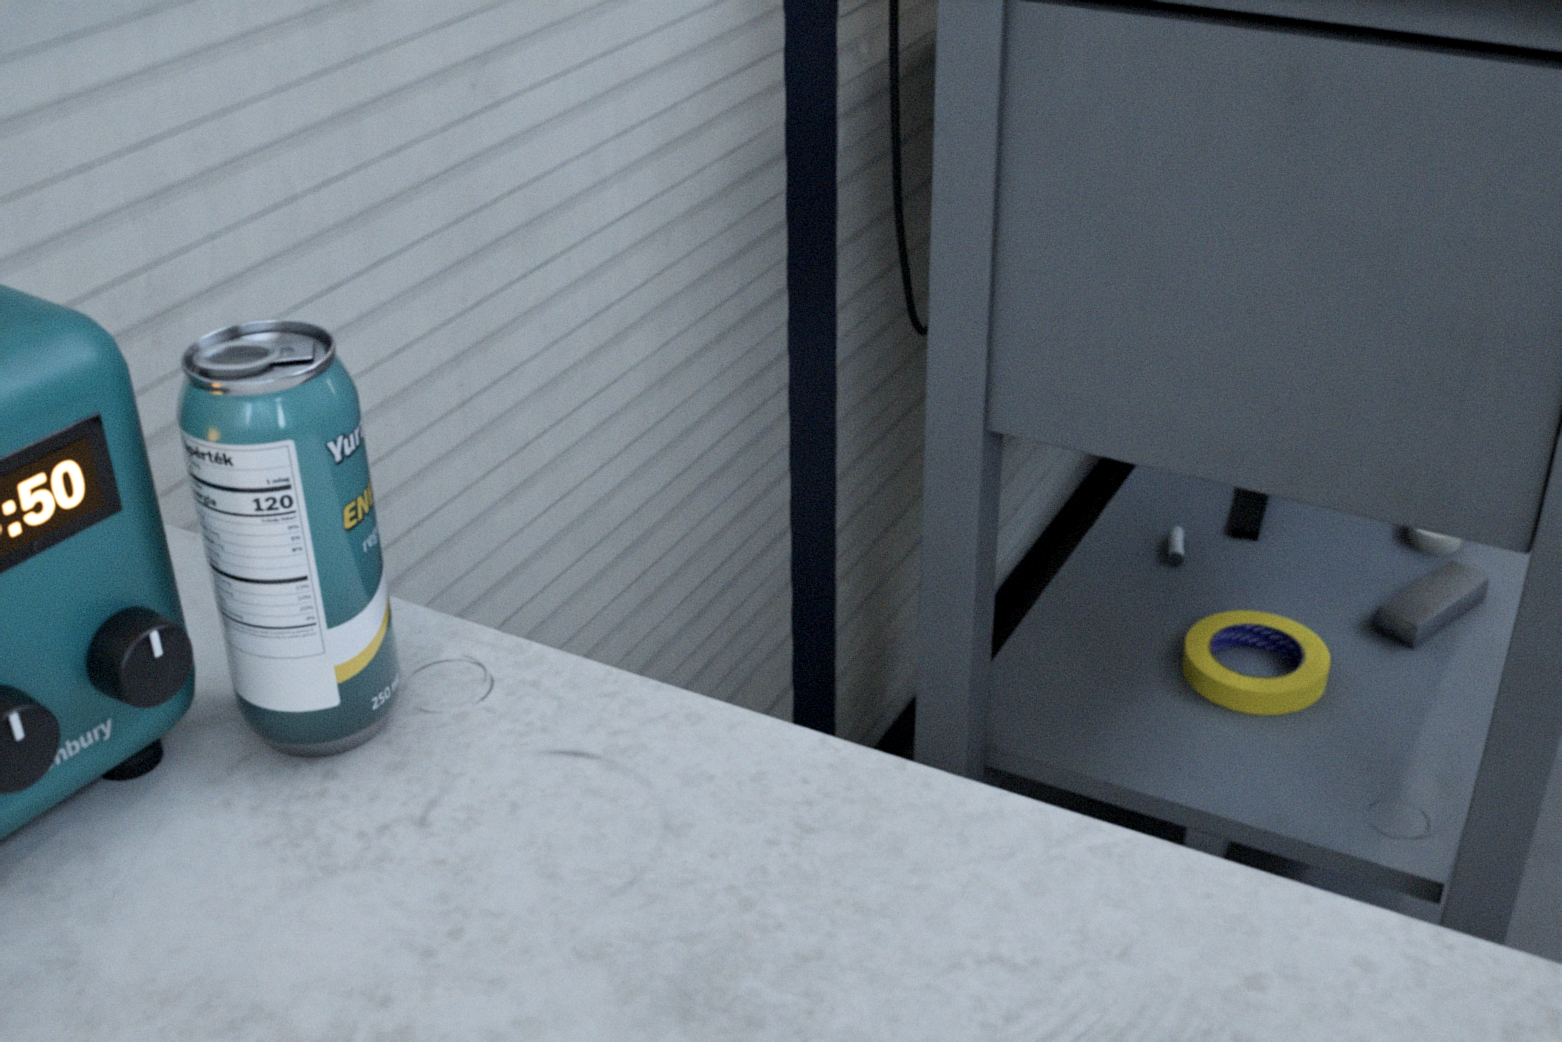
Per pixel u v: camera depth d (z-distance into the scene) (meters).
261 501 0.502
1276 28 1.027
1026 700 1.478
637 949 0.484
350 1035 0.457
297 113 0.780
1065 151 1.116
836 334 1.358
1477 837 1.195
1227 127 1.059
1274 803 1.360
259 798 0.541
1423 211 1.026
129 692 0.498
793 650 1.424
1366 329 1.076
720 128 1.119
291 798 0.540
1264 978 0.471
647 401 1.118
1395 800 1.360
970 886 0.504
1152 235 1.115
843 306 1.354
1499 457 1.073
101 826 0.529
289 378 0.492
